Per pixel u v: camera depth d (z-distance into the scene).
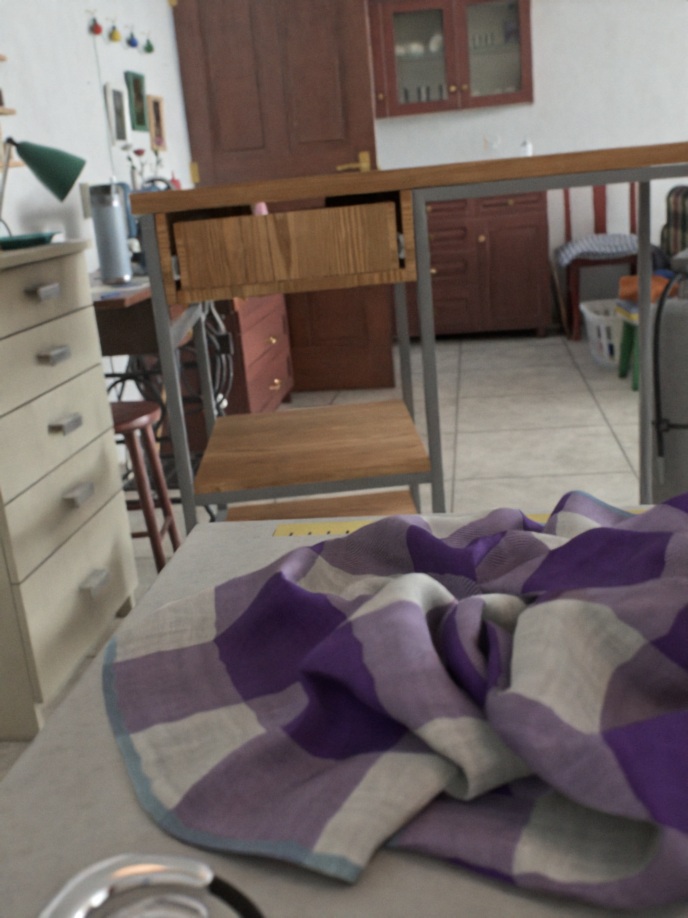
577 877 0.233
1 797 0.299
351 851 0.249
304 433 1.966
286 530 0.505
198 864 0.232
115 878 0.223
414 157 5.515
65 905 0.213
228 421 2.129
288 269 1.601
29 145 2.212
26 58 2.758
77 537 1.958
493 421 3.738
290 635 0.365
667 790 0.232
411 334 5.417
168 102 4.057
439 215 5.207
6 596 1.718
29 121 2.758
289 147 4.215
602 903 0.227
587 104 5.314
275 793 0.284
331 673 0.296
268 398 3.863
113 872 0.224
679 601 0.284
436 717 0.275
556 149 5.403
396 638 0.300
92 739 0.326
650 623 0.283
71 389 1.965
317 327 4.437
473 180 1.576
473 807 0.268
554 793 0.273
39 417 1.817
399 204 1.610
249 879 0.253
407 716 0.277
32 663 1.754
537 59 5.280
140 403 2.470
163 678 0.360
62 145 2.975
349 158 4.187
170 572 0.464
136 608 0.427
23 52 2.741
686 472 2.303
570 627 0.285
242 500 1.714
